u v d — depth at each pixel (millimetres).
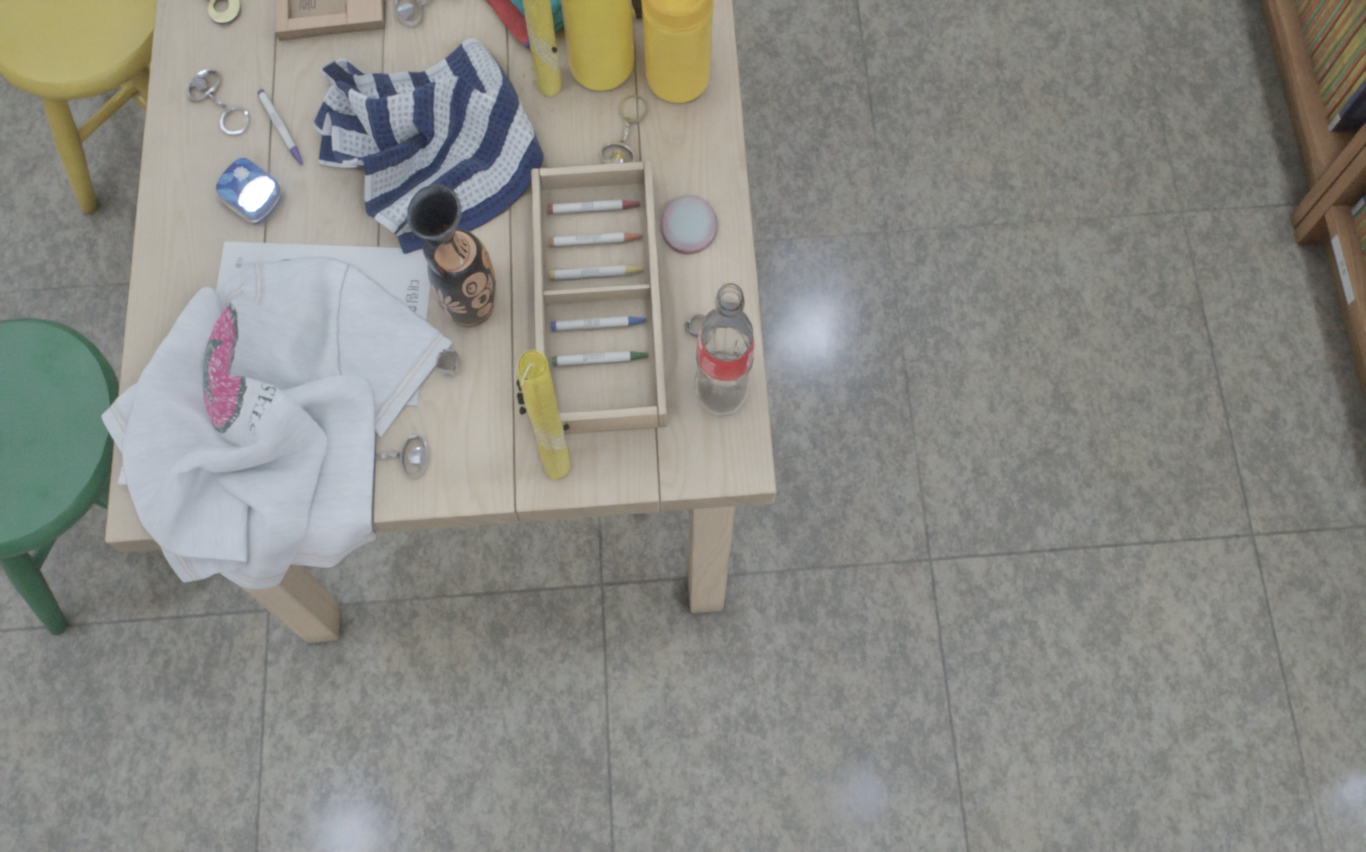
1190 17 1911
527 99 1240
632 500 1101
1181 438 1682
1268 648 1588
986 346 1726
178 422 1108
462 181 1184
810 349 1723
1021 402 1698
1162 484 1660
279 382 1120
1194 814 1520
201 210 1196
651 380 1133
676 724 1552
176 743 1541
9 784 1524
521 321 1159
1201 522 1643
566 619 1596
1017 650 1585
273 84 1246
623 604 1602
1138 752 1544
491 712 1556
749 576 1616
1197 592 1612
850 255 1772
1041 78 1873
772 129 1841
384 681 1568
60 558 1619
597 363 1138
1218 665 1580
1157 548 1631
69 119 1651
